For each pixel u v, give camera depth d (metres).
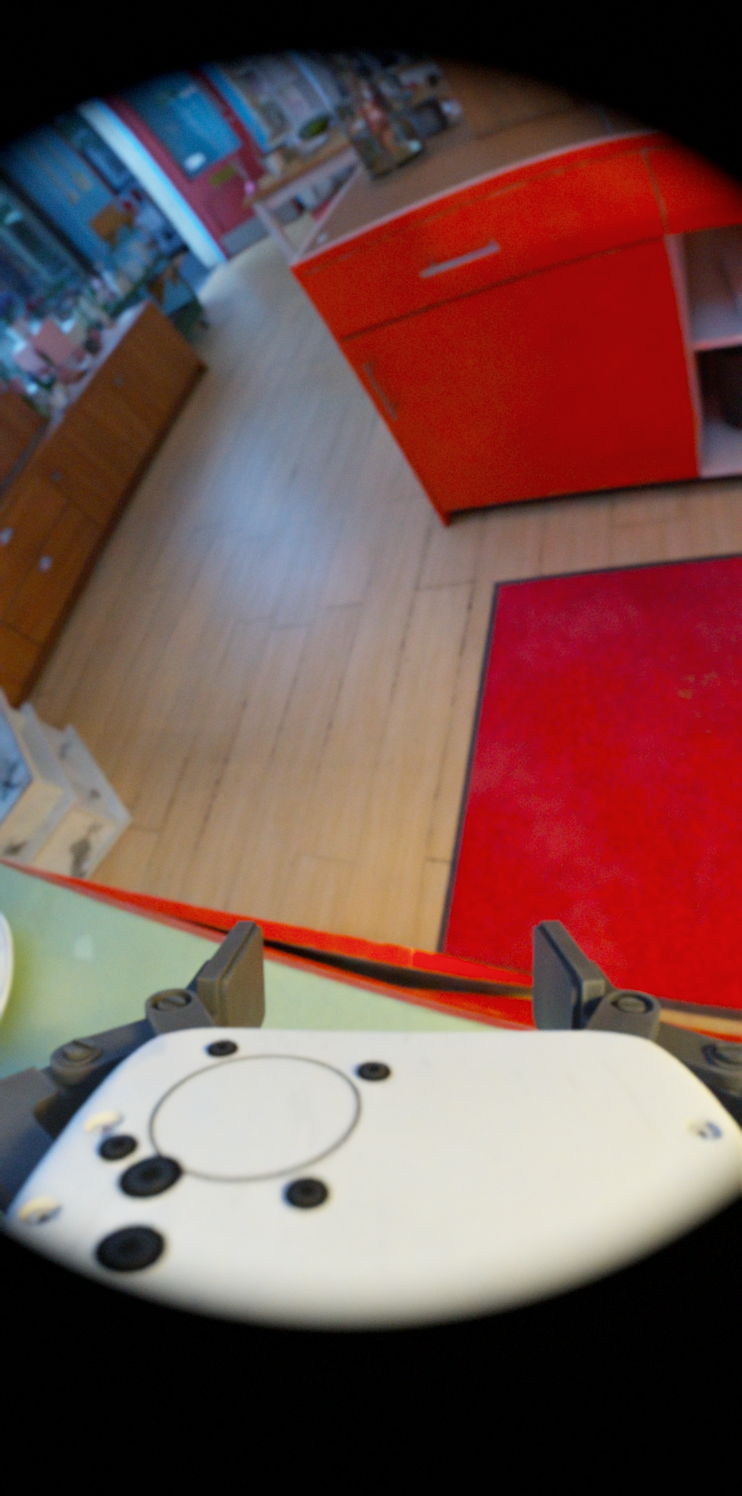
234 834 1.667
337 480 2.279
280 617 2.046
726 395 1.240
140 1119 0.071
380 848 1.397
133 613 2.646
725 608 1.217
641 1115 0.068
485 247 1.009
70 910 0.513
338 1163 0.061
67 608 3.001
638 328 1.054
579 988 0.121
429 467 1.603
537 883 1.162
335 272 1.148
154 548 2.861
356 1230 0.051
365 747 1.568
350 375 2.670
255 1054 0.089
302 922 1.411
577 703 1.303
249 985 0.147
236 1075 0.082
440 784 1.395
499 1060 0.085
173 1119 0.071
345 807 1.508
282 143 2.648
